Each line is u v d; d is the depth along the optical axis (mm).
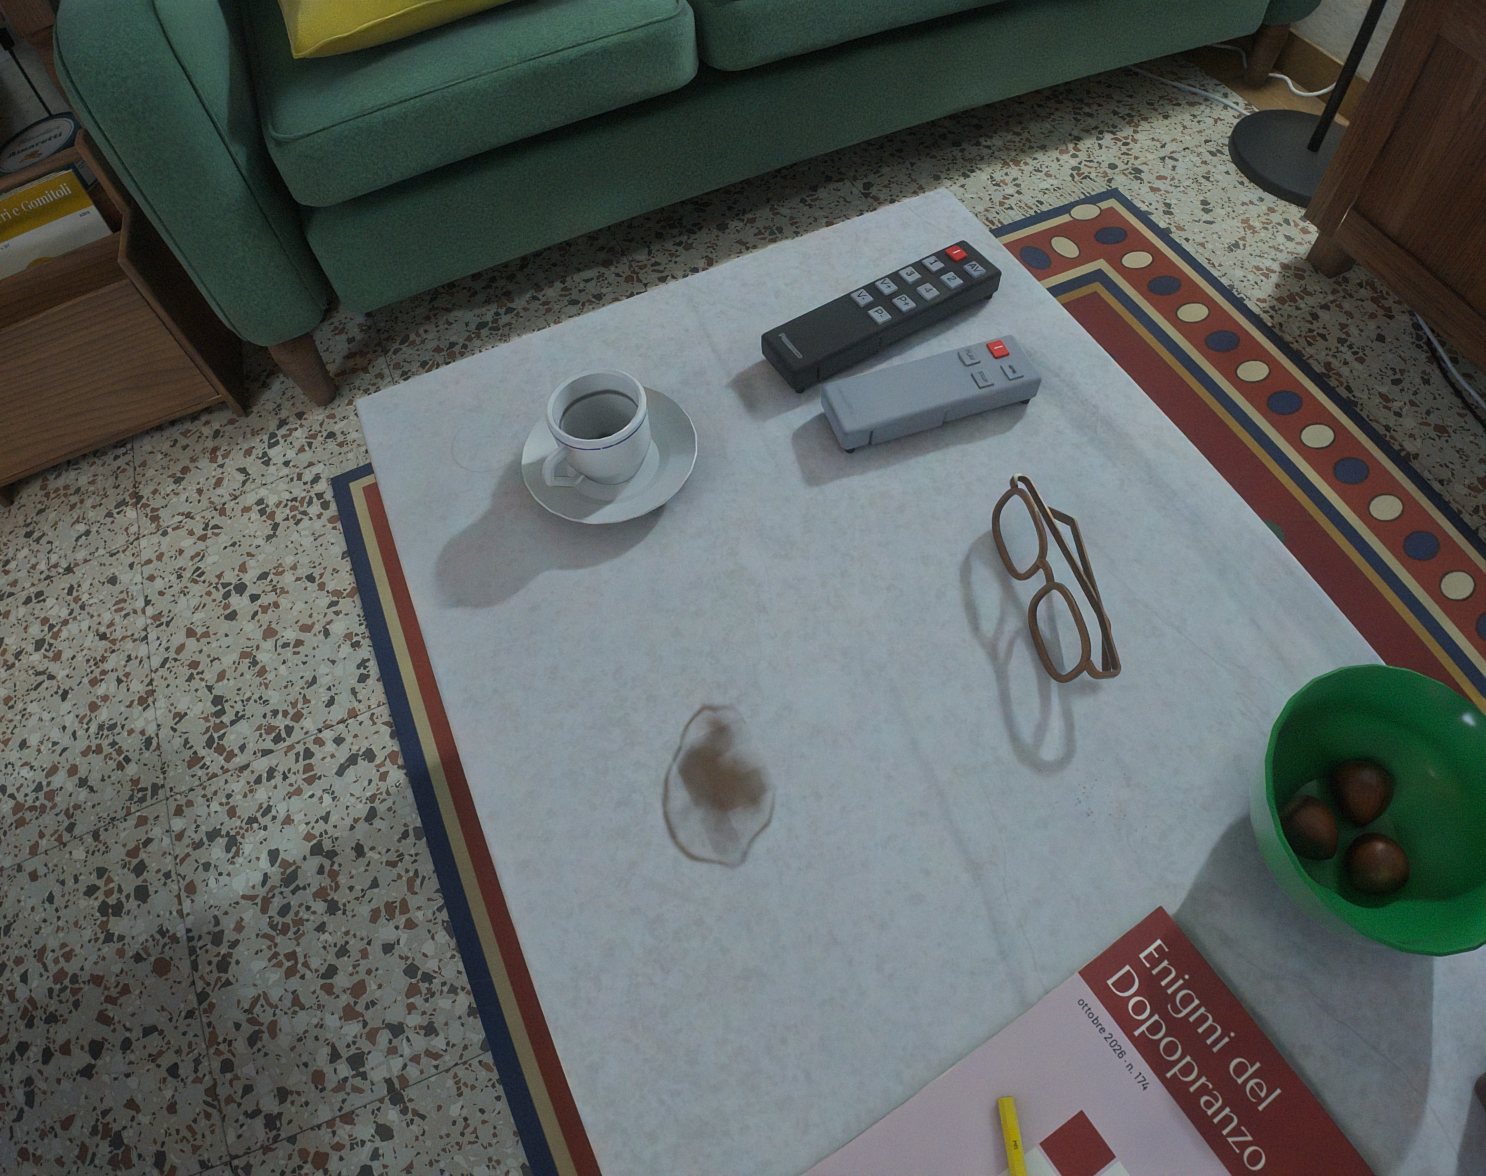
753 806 452
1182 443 559
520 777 468
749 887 433
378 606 1046
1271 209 1350
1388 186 1075
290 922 863
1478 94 902
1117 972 398
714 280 659
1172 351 1191
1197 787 445
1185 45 1336
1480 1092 353
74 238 1107
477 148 969
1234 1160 353
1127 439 562
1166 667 480
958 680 483
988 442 567
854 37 1062
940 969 408
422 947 847
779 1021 401
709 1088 387
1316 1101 361
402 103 895
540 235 1131
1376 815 413
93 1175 735
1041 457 558
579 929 426
